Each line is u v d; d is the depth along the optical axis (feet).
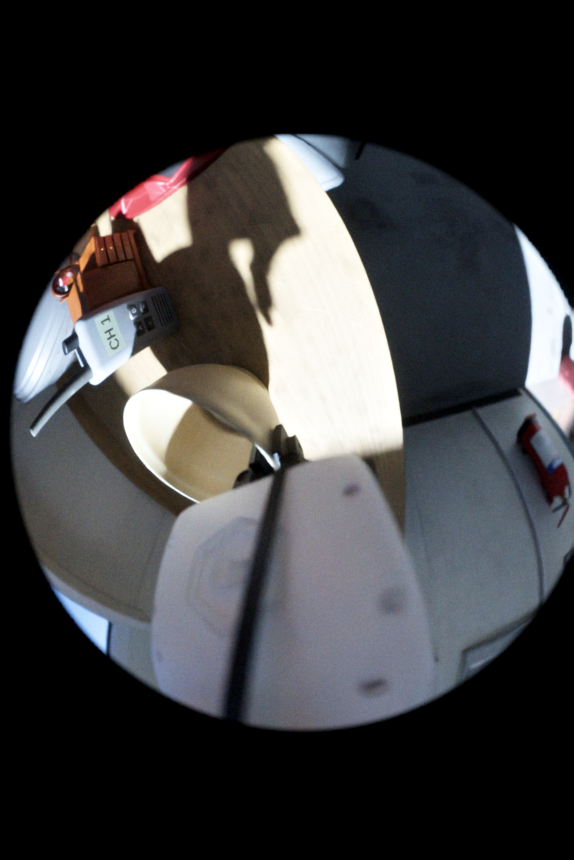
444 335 2.356
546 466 1.089
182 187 0.166
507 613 0.558
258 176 0.196
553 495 0.876
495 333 1.994
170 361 0.657
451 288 1.820
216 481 0.749
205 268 0.420
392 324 2.455
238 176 0.186
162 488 1.512
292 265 0.419
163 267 0.394
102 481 0.979
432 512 2.135
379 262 1.871
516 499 1.466
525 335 1.694
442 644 0.826
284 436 0.458
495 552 1.259
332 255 0.388
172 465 0.661
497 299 1.582
